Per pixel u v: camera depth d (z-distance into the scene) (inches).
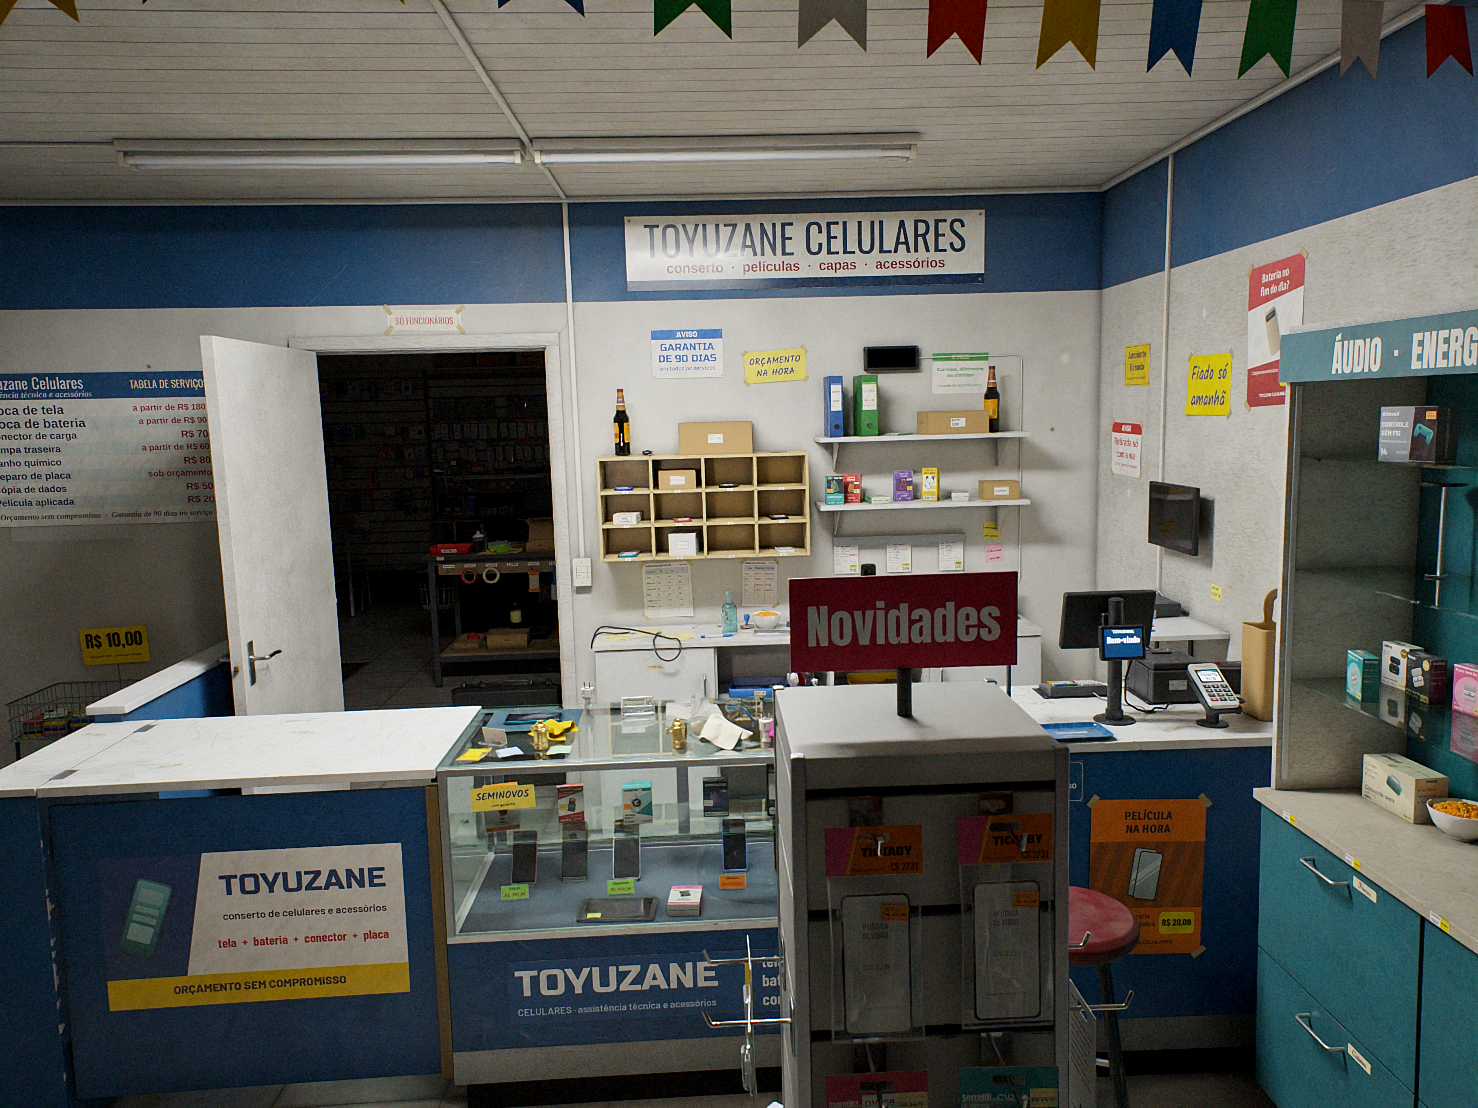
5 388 173.72
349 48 102.56
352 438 405.56
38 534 177.02
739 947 110.48
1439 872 86.51
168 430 175.66
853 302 178.09
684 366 178.08
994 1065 41.31
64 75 109.89
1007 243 178.01
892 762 39.68
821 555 183.37
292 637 160.38
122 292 172.73
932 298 178.60
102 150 139.81
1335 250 114.39
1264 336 128.48
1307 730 104.04
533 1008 110.24
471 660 286.77
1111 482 177.60
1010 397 181.34
